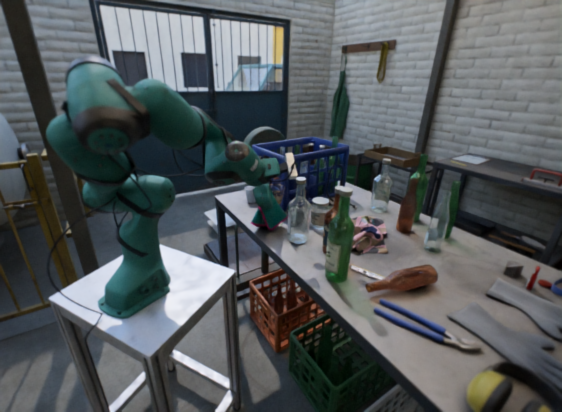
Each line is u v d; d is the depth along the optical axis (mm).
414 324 740
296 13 3569
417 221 1276
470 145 2751
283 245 1078
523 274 938
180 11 2935
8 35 2334
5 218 2064
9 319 1781
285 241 1105
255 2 3269
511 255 1039
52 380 1431
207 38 3156
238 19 3260
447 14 2605
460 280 905
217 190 3840
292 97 3954
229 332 1129
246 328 1744
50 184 2829
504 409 552
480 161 2445
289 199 1458
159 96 574
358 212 1353
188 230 2837
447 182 3008
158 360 751
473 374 617
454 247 1083
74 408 1313
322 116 4350
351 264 959
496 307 800
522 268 923
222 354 1579
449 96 2826
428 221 1277
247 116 3747
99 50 2695
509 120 2453
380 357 668
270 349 1612
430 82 2853
